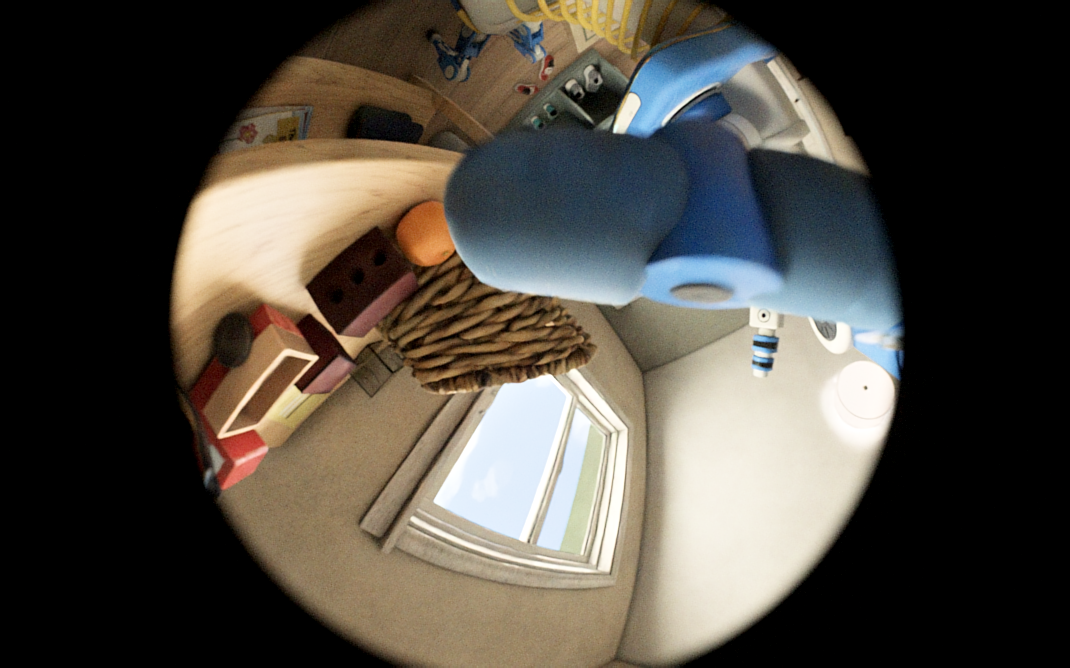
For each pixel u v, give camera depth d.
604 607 0.373
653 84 0.127
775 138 0.117
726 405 1.054
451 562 0.268
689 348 1.671
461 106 0.591
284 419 0.149
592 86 0.739
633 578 0.557
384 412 0.377
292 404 0.157
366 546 0.188
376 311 0.133
